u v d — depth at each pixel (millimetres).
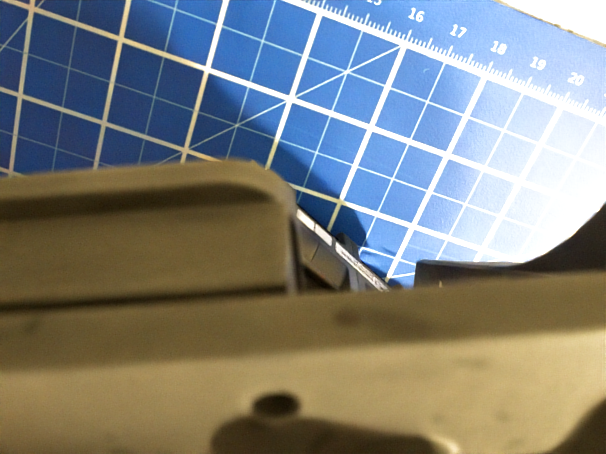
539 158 153
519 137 151
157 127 150
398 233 164
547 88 145
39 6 137
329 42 140
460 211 161
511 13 137
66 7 137
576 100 146
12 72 144
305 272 127
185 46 141
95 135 151
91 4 137
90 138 152
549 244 165
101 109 148
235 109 148
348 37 140
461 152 153
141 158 154
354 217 162
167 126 150
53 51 142
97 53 142
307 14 137
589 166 154
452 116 148
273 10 137
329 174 156
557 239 164
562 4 138
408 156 153
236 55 142
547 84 144
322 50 141
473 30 139
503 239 164
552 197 158
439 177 156
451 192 158
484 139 151
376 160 154
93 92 146
